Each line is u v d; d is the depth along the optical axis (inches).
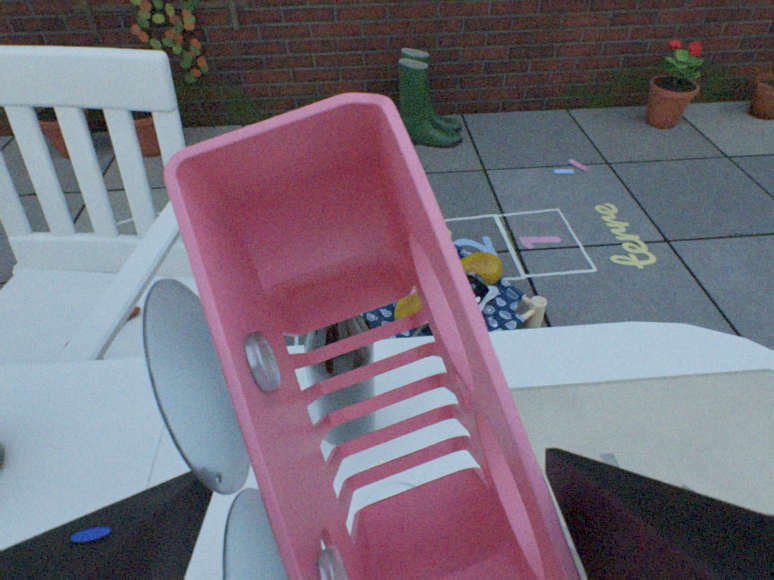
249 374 4.31
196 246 4.14
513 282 66.68
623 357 22.17
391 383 21.29
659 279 66.81
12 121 38.11
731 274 67.36
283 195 5.63
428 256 4.36
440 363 22.03
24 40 86.73
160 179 85.76
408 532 7.25
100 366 22.08
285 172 5.11
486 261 59.43
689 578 2.32
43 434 19.72
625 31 94.37
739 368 21.69
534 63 97.00
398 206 5.22
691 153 90.52
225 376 3.97
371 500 17.73
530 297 64.64
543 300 57.70
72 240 42.98
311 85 96.20
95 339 26.56
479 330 3.55
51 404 20.70
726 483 18.00
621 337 23.00
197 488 3.94
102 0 83.67
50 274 43.84
